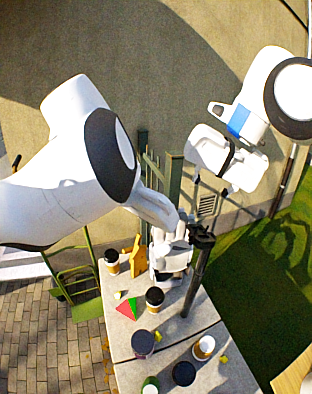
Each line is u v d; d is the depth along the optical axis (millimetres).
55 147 123
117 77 880
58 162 119
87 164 119
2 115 695
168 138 1206
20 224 131
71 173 120
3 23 413
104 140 126
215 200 1694
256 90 218
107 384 772
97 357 923
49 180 122
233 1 746
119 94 939
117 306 543
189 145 317
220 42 927
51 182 122
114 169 133
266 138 1570
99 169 123
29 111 770
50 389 643
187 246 544
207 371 359
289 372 279
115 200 144
